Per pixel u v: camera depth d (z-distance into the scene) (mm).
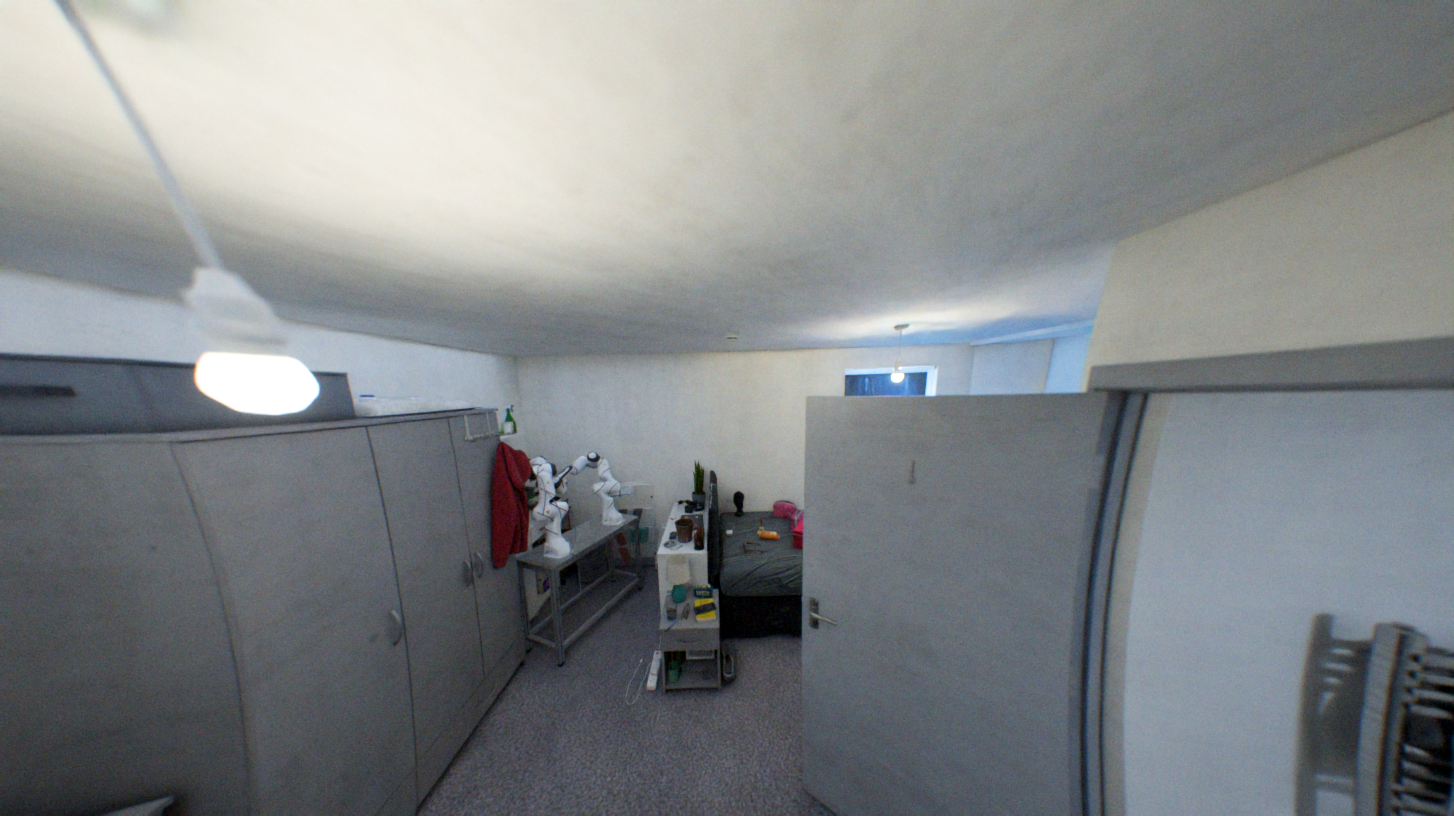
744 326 1966
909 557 1297
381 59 398
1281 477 1016
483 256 872
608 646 2651
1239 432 996
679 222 698
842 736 1582
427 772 1788
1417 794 1070
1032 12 374
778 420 3542
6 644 1144
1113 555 1104
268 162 586
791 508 3366
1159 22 416
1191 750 1155
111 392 1072
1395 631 1013
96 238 980
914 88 426
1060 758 1182
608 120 444
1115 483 1052
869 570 1387
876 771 1522
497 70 392
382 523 1504
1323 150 733
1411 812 1072
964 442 1148
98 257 1117
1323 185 772
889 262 984
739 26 347
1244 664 1107
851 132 479
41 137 624
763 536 2970
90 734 1194
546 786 1818
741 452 3601
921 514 1251
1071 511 1049
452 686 1884
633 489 3668
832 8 340
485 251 841
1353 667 1101
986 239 876
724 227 724
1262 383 791
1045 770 1208
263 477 1185
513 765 1921
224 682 1181
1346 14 470
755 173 549
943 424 1171
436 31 365
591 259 886
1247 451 1005
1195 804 1182
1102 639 1152
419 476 1668
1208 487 1022
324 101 459
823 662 1571
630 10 335
